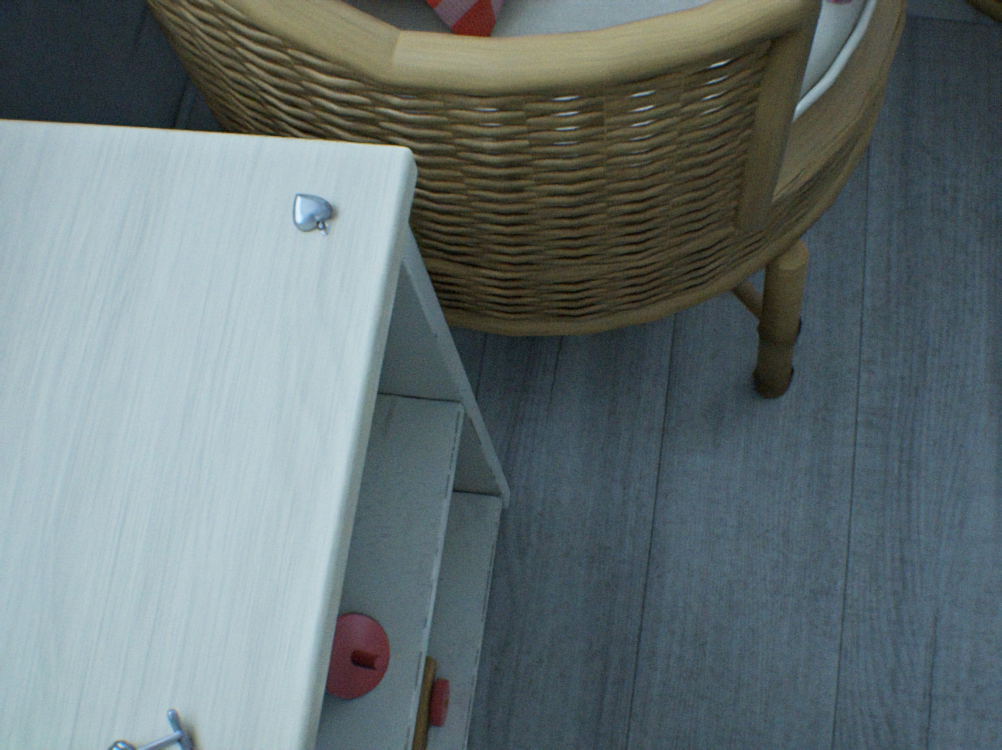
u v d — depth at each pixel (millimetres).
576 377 1137
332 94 607
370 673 713
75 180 512
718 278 867
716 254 820
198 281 492
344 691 705
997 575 1046
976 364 1108
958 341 1116
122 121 1028
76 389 482
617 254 773
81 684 444
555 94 575
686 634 1055
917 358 1114
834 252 1154
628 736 1033
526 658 1061
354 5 775
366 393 473
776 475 1092
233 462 466
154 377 480
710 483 1095
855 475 1086
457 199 694
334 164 503
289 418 470
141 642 447
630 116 606
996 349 1110
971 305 1126
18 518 467
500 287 818
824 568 1062
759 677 1038
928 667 1027
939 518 1067
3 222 509
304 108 645
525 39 549
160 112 1103
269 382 475
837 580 1058
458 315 878
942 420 1094
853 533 1070
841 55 772
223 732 434
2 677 447
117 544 460
